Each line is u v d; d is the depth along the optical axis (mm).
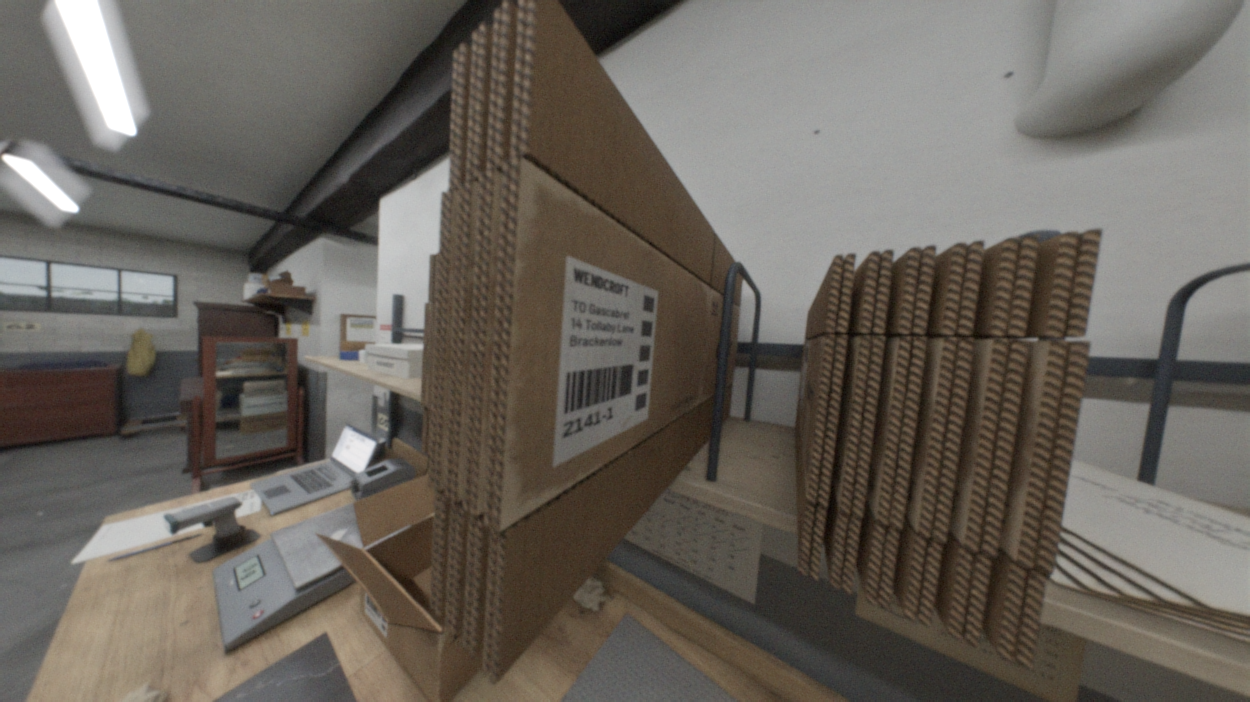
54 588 1319
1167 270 316
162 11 881
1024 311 125
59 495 1994
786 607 519
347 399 2561
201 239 3374
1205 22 256
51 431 2730
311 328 2551
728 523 572
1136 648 145
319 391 2398
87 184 2073
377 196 1638
